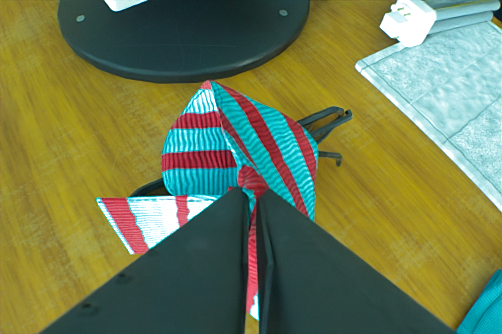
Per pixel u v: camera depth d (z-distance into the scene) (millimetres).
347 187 193
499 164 205
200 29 230
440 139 211
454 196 195
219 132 150
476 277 170
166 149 143
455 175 202
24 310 148
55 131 200
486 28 284
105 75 225
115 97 216
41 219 171
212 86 130
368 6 287
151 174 189
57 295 153
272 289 50
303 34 259
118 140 199
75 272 159
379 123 218
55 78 222
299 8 258
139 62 217
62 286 155
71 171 187
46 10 261
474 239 181
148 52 221
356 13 279
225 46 227
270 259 53
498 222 187
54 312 149
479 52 263
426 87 234
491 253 177
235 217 71
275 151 135
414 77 238
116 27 229
